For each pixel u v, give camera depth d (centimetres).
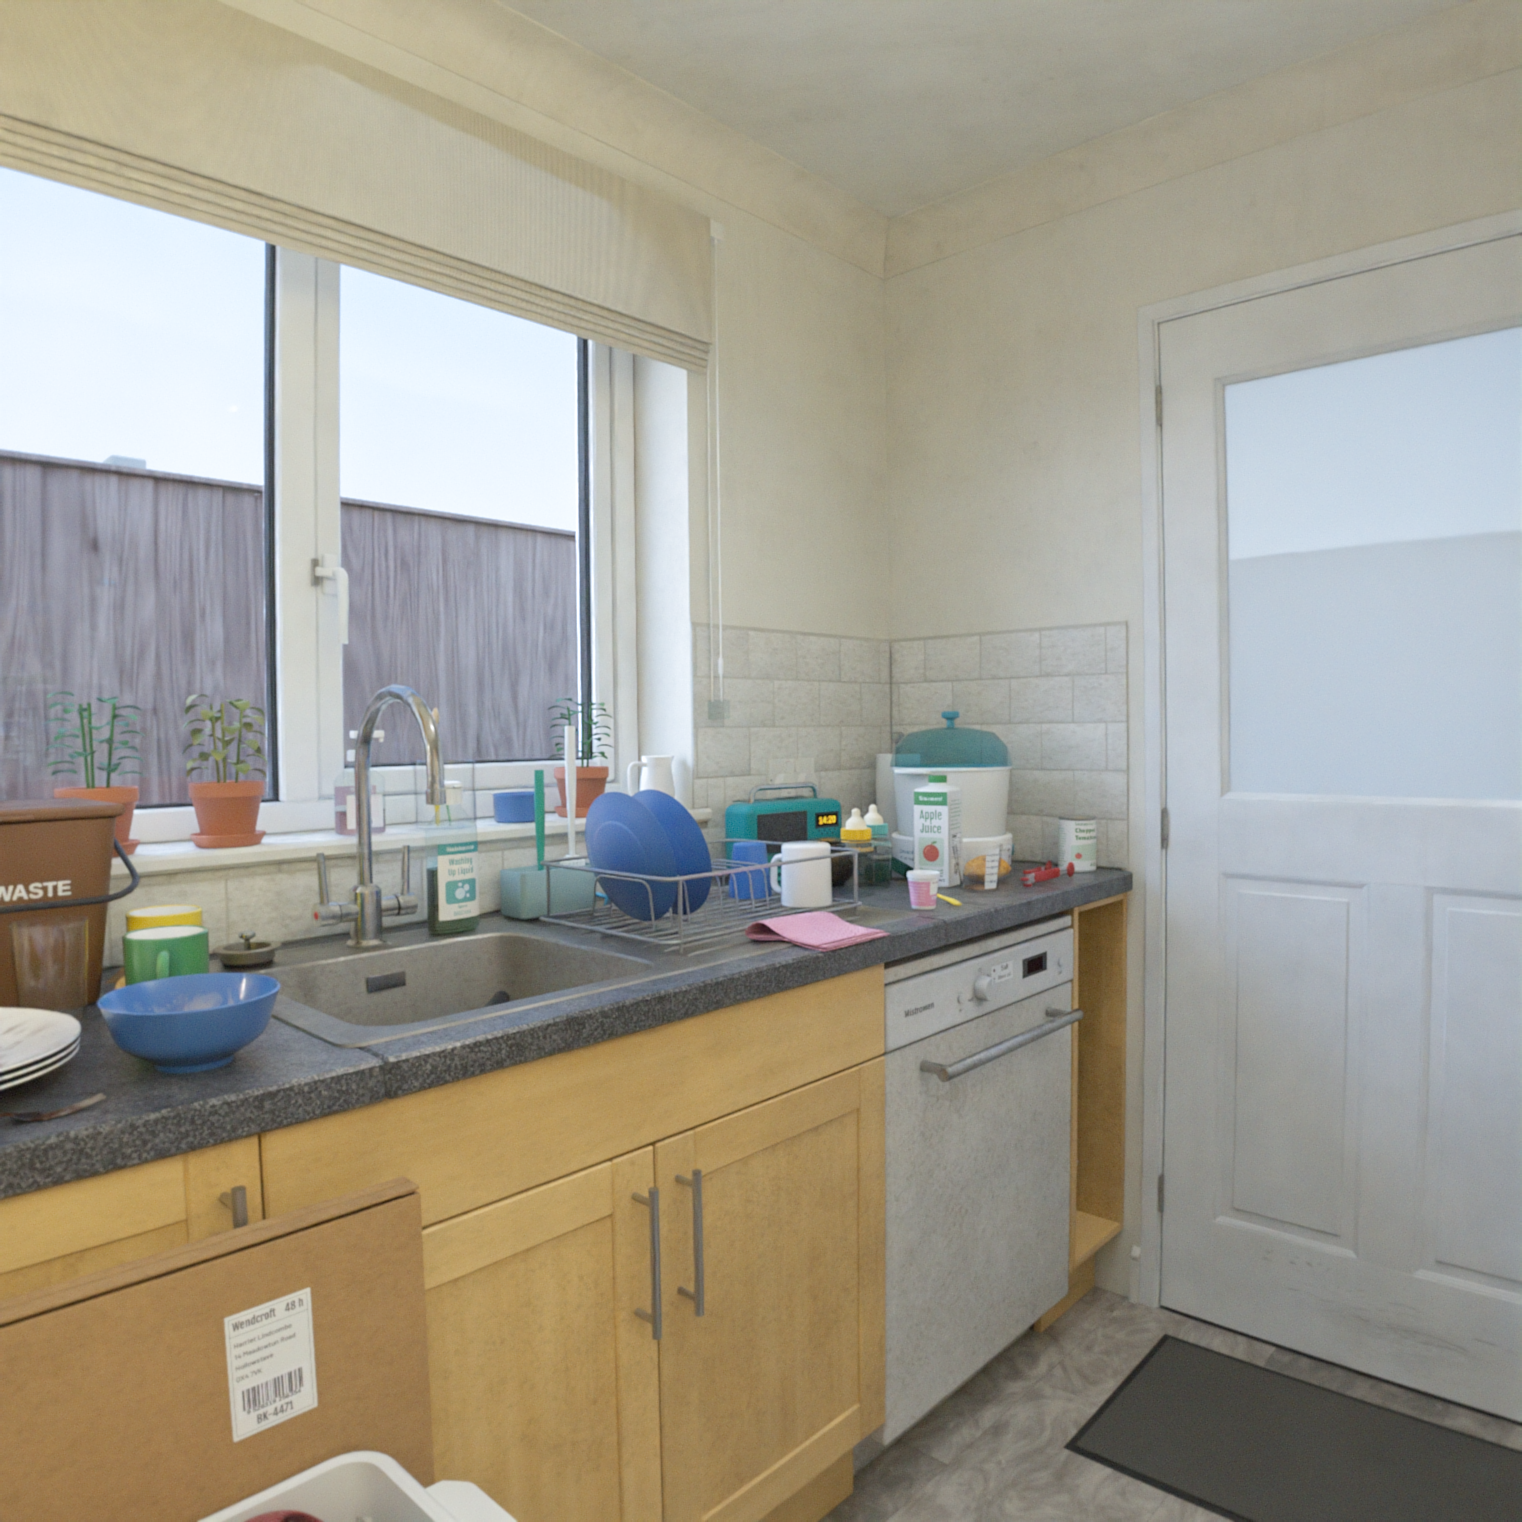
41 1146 75.1
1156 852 210.6
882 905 177.0
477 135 165.7
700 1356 128.1
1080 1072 221.5
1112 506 215.9
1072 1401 182.3
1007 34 173.5
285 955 140.1
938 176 221.6
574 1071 113.6
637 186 190.3
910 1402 161.1
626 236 188.5
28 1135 75.7
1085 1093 220.8
